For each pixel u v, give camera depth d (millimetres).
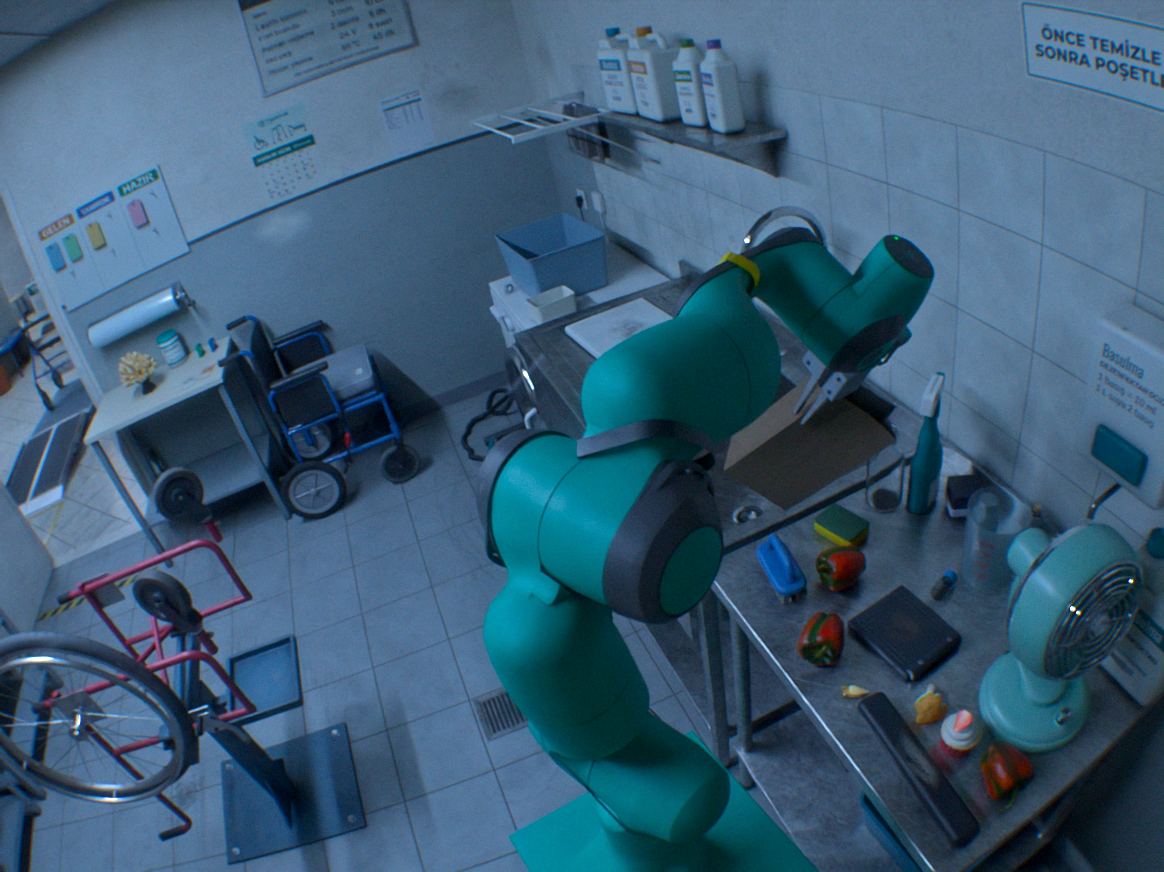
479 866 1799
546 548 536
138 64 2465
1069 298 948
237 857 1878
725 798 663
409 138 3126
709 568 505
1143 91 642
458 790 2026
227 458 3433
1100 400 850
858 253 1480
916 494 1304
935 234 1214
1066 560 748
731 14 1509
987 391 1237
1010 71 864
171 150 2735
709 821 649
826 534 1337
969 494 1253
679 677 1984
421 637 2582
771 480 1182
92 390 3101
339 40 2765
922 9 968
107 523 3723
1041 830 1267
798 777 1616
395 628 2643
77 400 5289
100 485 4138
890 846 1337
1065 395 1031
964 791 858
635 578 484
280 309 3314
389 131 3076
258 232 3090
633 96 1898
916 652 1066
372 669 2493
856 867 1374
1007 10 800
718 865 906
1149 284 773
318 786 2088
